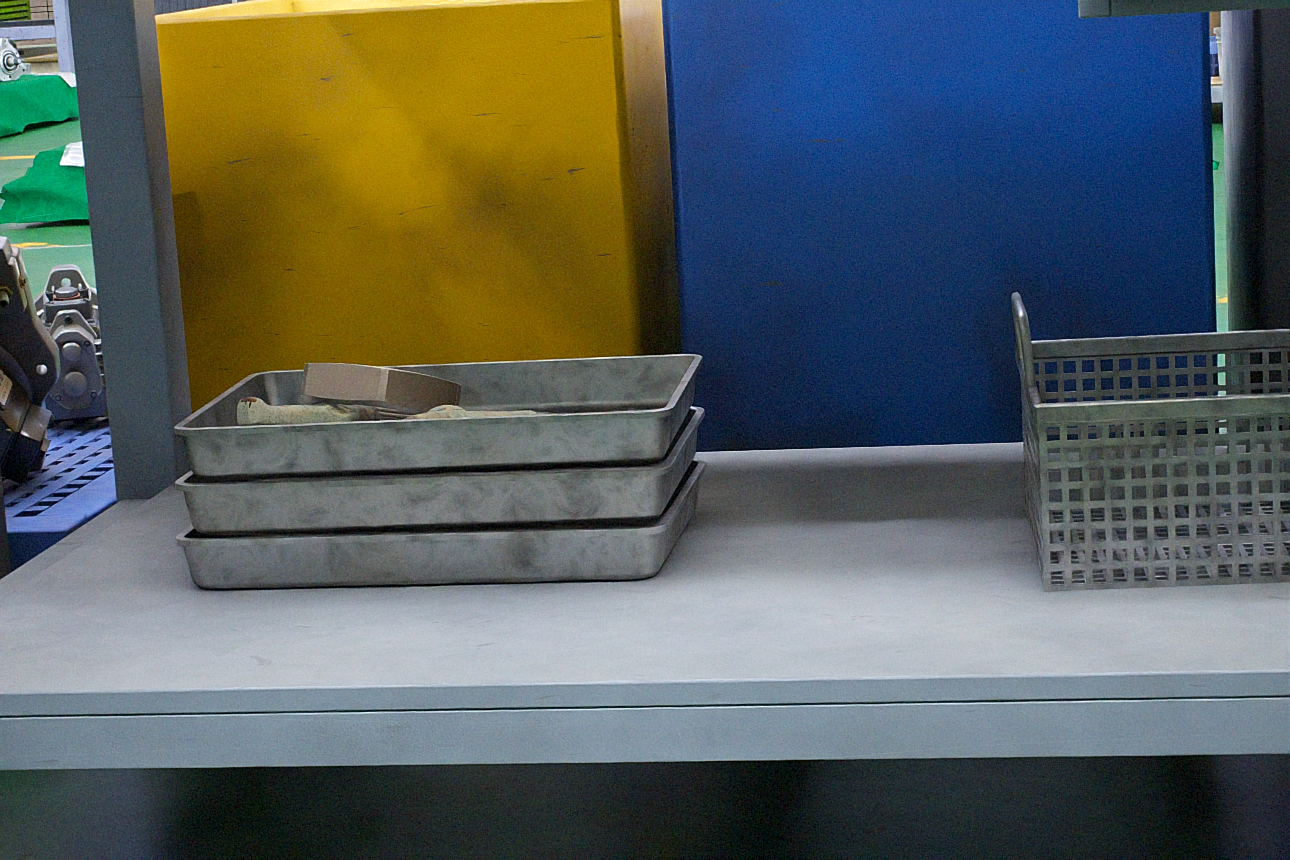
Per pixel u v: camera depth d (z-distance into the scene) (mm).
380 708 1509
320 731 1517
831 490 1922
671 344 2293
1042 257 2079
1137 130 2051
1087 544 1610
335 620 1651
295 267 2165
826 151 2088
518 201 2129
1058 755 1459
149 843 1880
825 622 1579
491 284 2145
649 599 1655
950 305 2096
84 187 5839
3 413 2403
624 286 2130
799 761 1971
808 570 1701
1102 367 2088
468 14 2107
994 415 2107
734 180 2102
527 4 2100
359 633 1617
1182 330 2074
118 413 2103
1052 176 2067
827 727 1474
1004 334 2094
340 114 2137
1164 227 2062
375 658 1561
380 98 2130
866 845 1791
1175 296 2070
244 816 1925
